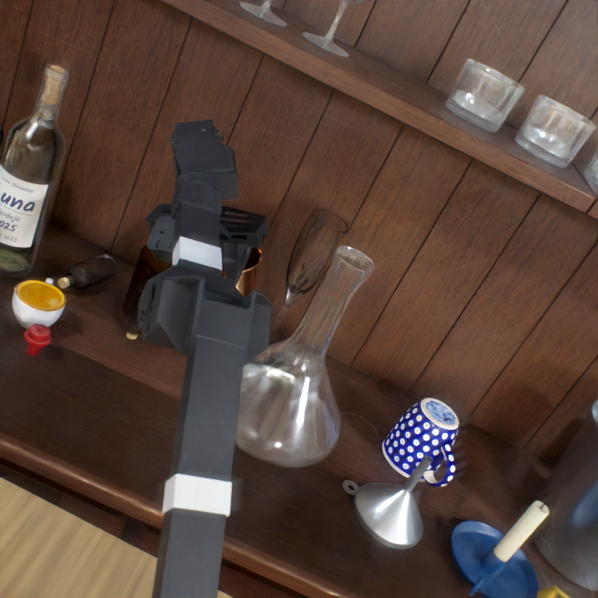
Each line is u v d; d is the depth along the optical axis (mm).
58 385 882
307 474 943
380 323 1161
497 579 927
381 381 1211
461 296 1118
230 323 561
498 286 1101
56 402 858
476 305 1120
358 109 1015
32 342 885
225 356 550
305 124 1037
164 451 867
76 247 1150
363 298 1145
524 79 964
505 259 1080
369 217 1084
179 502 496
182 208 716
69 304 1022
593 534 946
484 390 1186
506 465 1163
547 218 1042
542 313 1109
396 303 1140
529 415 1193
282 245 1126
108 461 818
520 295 1102
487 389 1184
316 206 1089
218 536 503
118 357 973
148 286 613
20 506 703
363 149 1040
